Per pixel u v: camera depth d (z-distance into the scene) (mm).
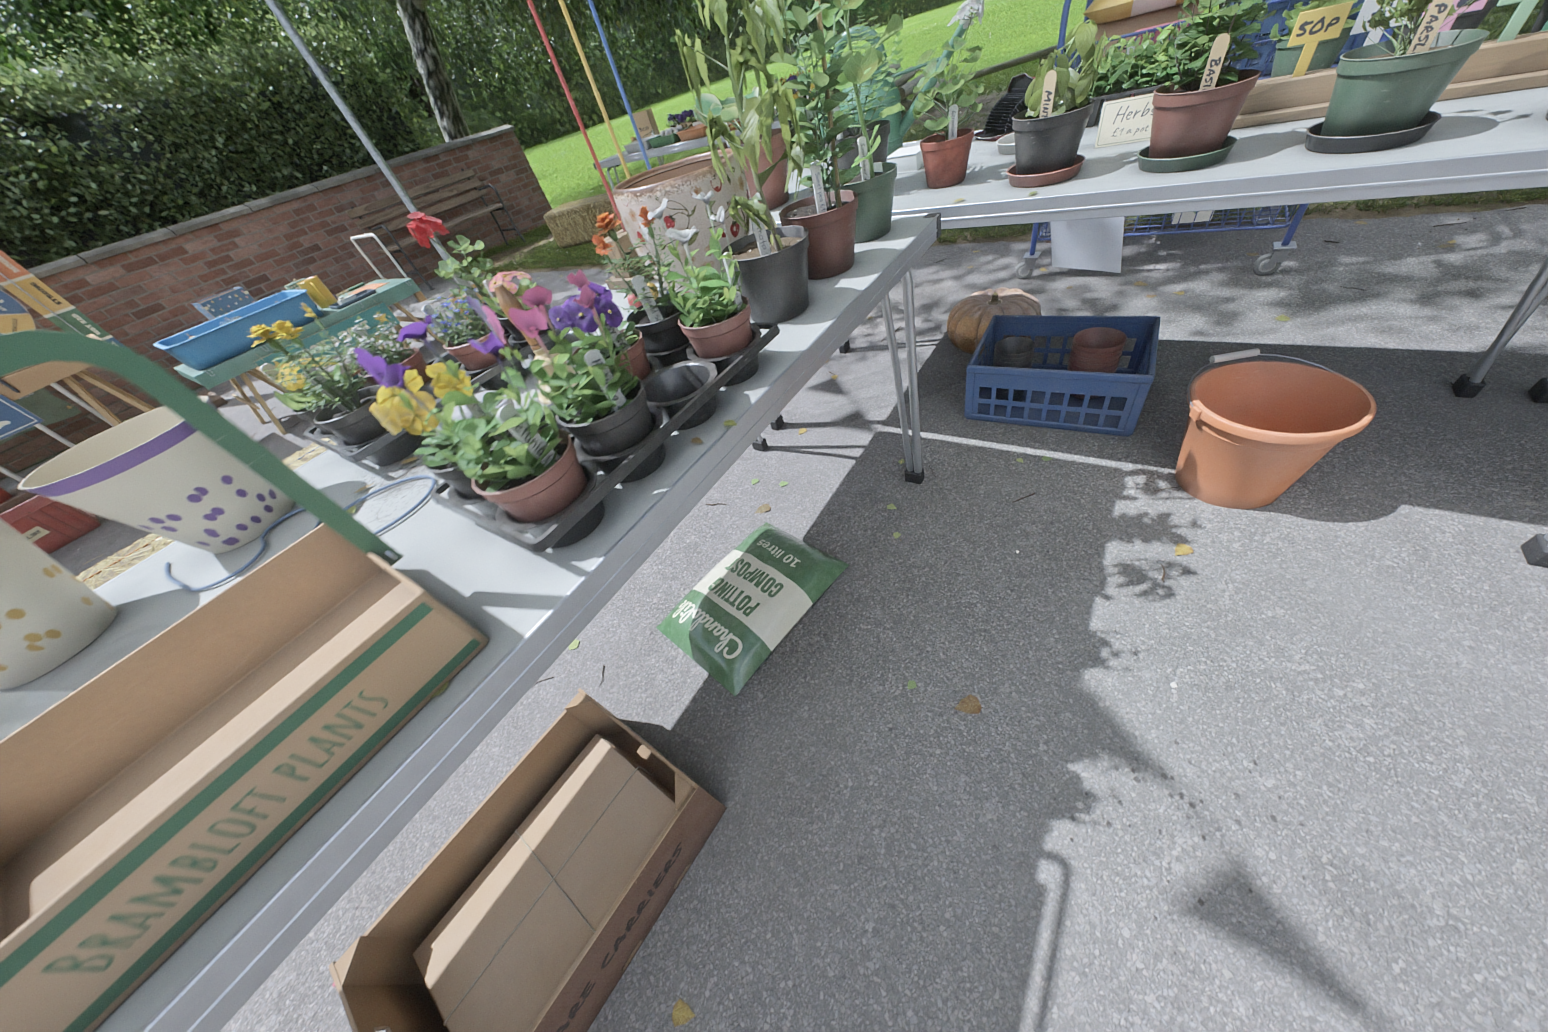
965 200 929
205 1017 269
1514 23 690
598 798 886
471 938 775
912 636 1053
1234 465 1014
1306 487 1093
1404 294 1490
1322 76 791
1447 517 972
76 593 519
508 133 5935
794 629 1134
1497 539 921
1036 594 1057
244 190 4708
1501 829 655
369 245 5117
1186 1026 598
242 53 4555
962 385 1681
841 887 773
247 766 281
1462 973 580
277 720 287
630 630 1244
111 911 249
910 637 1053
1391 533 975
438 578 465
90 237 4081
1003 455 1388
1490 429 1091
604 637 1247
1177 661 896
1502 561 891
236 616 407
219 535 580
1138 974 637
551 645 403
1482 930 599
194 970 266
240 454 317
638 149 3417
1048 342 1558
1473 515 963
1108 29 1685
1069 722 866
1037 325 1537
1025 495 1264
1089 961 655
